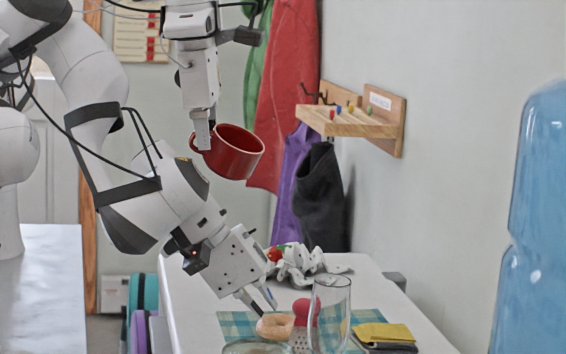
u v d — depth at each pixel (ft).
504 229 4.662
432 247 5.750
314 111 6.820
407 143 6.300
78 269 5.136
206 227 4.365
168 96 11.093
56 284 4.837
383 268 6.793
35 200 11.048
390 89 6.711
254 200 11.689
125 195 4.040
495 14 4.801
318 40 8.959
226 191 11.573
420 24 6.045
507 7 4.642
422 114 5.996
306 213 7.780
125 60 10.805
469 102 5.179
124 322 9.873
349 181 7.839
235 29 3.983
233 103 11.303
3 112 3.406
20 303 4.485
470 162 5.154
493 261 4.789
